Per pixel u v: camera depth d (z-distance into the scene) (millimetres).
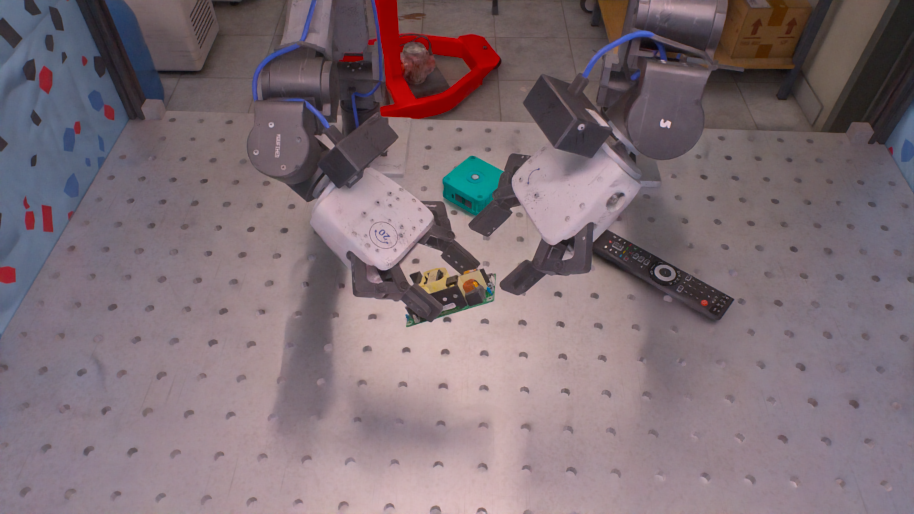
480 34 2703
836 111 2177
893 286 956
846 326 910
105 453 781
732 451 789
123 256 981
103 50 1085
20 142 909
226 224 1026
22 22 904
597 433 803
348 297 935
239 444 790
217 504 743
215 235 1010
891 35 1954
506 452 786
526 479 765
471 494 753
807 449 792
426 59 2341
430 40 2525
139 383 842
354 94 1016
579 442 795
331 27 728
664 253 994
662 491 757
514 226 1028
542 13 2816
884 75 2058
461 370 859
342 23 949
